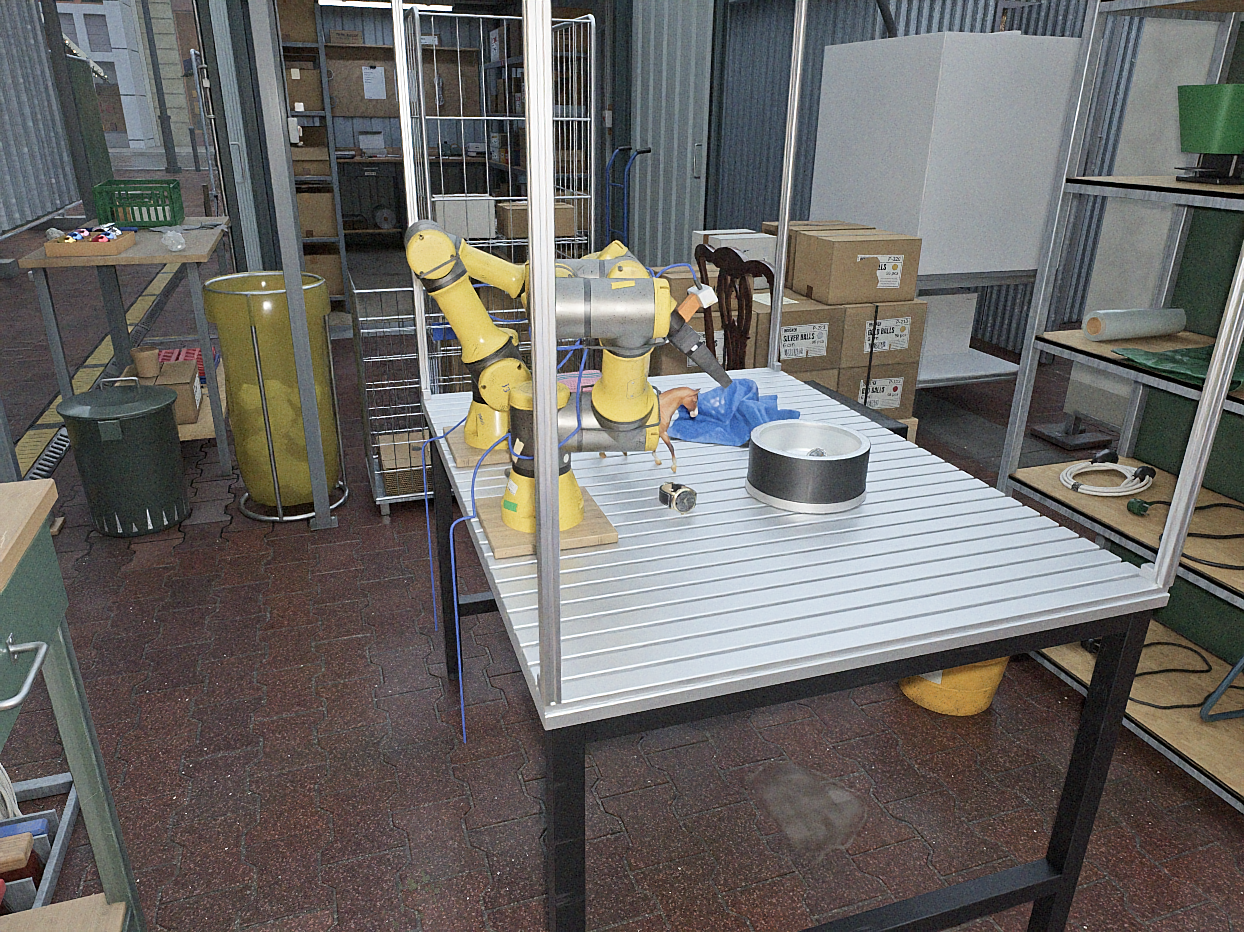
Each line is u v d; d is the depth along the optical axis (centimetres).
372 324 589.0
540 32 70.7
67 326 574.7
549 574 89.3
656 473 156.7
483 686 220.4
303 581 268.3
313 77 562.8
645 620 111.2
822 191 440.4
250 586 265.1
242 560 280.3
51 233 325.0
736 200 680.9
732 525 137.3
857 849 173.0
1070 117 193.2
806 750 199.8
